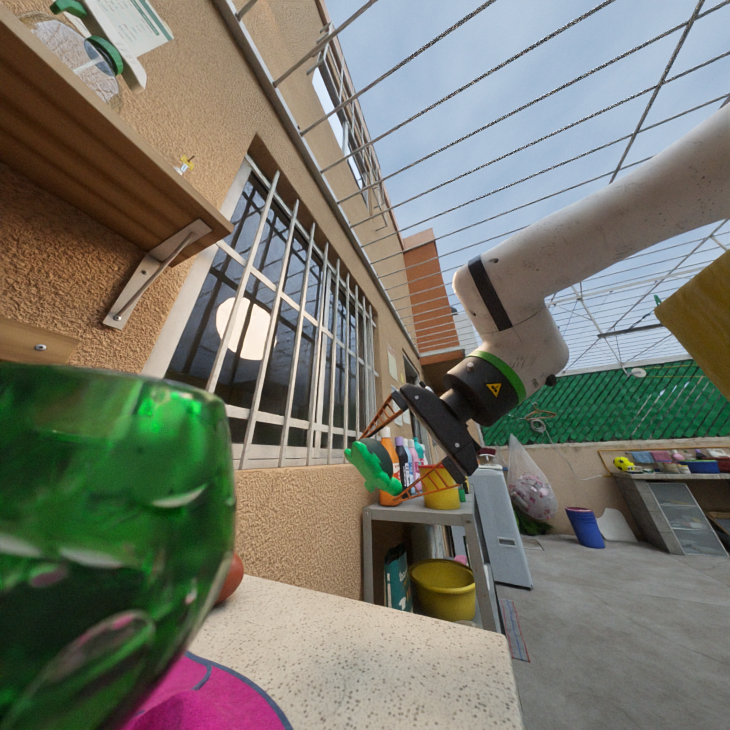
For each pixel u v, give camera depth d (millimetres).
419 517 767
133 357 346
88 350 304
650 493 2772
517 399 318
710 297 965
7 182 272
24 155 263
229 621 259
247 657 211
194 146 528
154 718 145
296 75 1223
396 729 152
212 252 591
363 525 827
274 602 292
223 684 183
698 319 1030
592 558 2486
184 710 147
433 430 326
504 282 305
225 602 295
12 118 235
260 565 460
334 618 259
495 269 309
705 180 202
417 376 3077
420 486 1259
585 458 3474
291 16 1352
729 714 991
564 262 268
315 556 604
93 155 265
